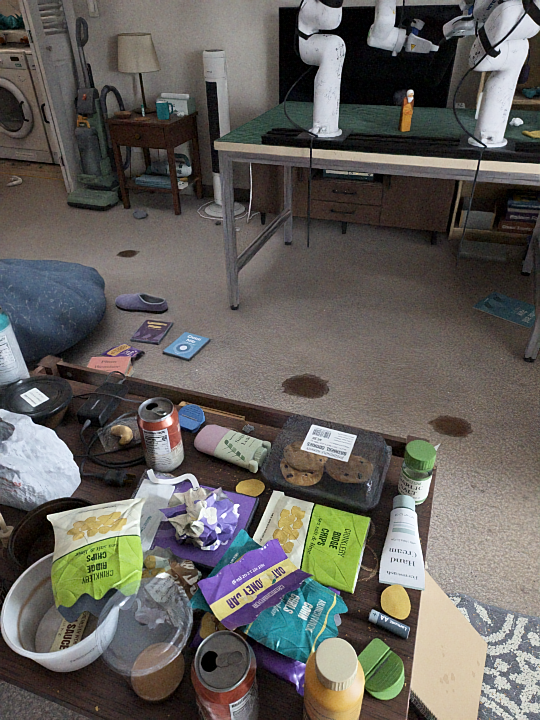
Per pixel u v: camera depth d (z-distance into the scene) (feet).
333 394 6.582
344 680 1.508
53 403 3.137
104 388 3.356
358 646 2.121
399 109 8.256
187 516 2.407
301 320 8.044
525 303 8.301
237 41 10.698
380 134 6.576
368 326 7.868
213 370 7.037
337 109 6.360
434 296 8.575
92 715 1.962
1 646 2.154
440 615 3.824
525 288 8.730
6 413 2.767
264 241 8.937
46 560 2.201
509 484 5.374
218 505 2.463
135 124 10.886
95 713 1.952
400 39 6.647
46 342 6.690
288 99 10.301
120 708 1.962
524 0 5.000
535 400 6.427
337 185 10.063
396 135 6.518
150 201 12.588
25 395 3.206
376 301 8.479
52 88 11.690
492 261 9.579
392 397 6.515
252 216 11.679
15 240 10.757
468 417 6.197
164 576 2.172
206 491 2.537
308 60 6.210
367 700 1.967
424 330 7.749
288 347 7.452
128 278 9.301
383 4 6.409
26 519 2.490
